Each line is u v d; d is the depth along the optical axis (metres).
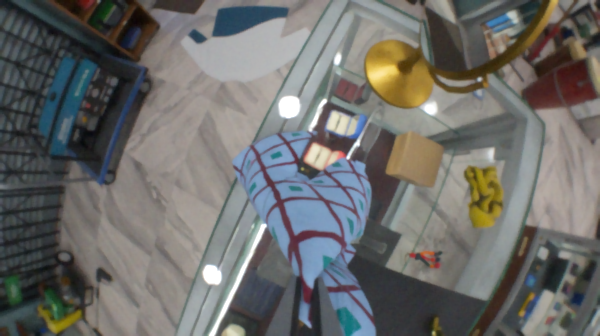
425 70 0.249
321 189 0.156
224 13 1.257
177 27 1.273
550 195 1.116
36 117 0.815
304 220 0.096
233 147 1.229
